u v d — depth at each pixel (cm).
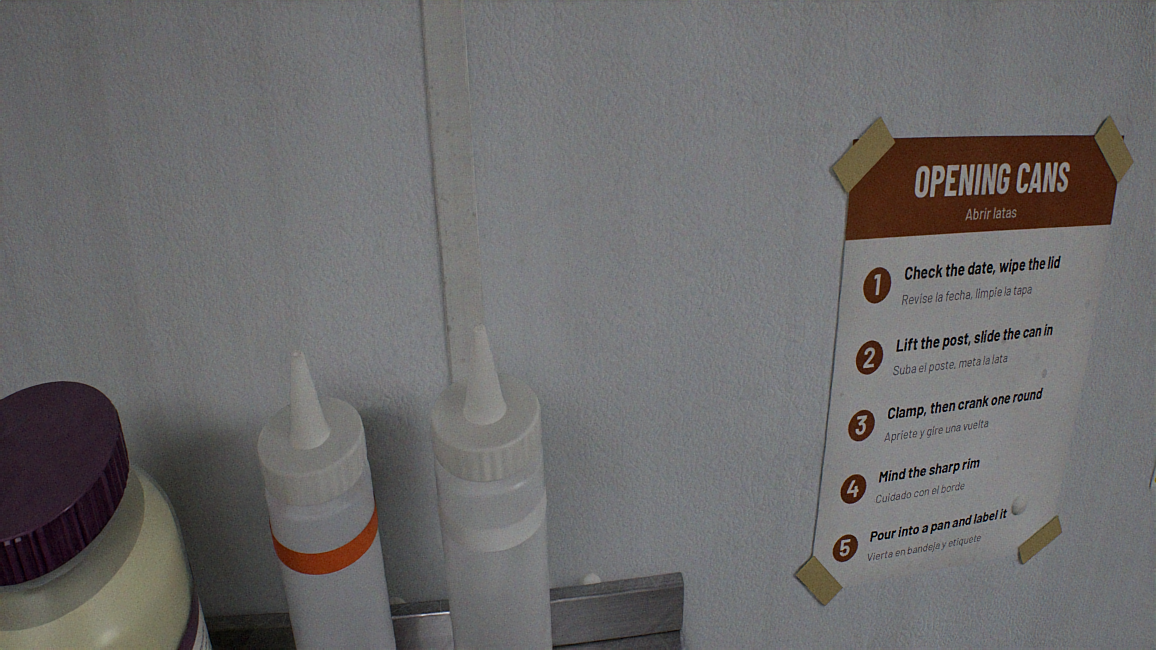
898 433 68.0
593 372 64.0
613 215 59.9
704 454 67.3
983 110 59.0
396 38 54.5
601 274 61.4
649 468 67.3
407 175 57.8
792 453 68.0
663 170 59.0
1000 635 77.8
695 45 56.1
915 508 70.9
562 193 59.1
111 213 56.8
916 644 76.9
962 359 66.1
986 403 67.8
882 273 62.9
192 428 63.2
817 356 65.0
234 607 69.3
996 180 60.9
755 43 56.3
